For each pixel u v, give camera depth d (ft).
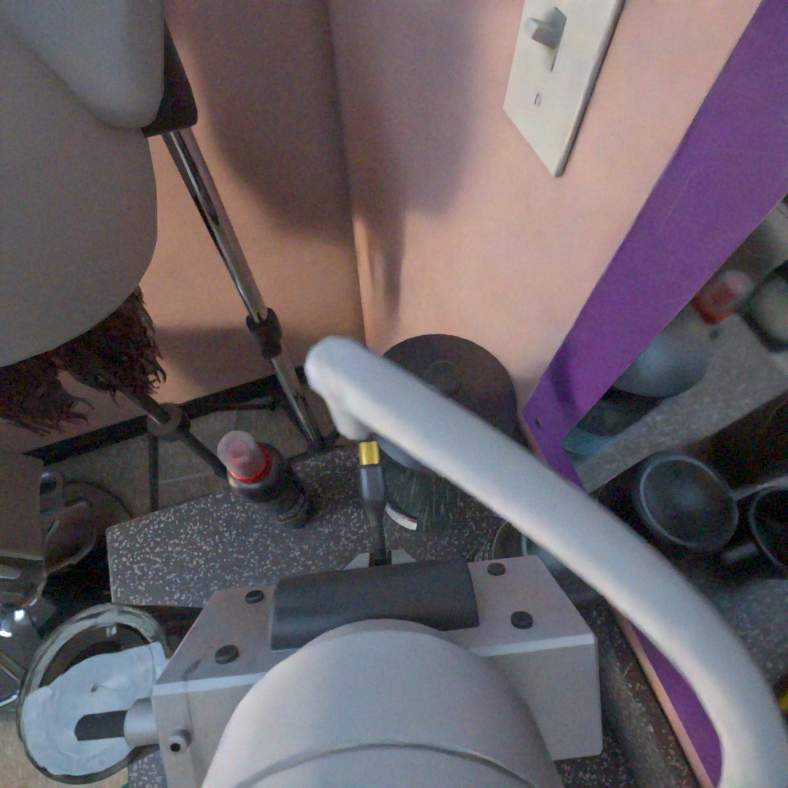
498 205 1.167
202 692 0.382
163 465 4.585
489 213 1.228
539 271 1.078
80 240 1.175
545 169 0.931
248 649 0.419
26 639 3.817
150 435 2.962
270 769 0.236
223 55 2.148
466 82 1.124
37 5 0.902
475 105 1.118
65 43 0.972
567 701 0.393
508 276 1.238
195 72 2.168
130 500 4.433
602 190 0.794
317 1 2.094
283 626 0.418
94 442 4.560
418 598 0.426
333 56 2.314
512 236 1.148
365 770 0.219
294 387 3.011
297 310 3.938
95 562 4.101
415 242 1.965
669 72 0.604
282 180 2.820
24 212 1.024
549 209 0.961
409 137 1.630
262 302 2.261
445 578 0.439
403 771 0.219
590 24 0.681
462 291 1.609
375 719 0.248
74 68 1.014
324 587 0.441
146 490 4.475
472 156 1.217
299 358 4.582
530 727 0.297
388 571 0.454
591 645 0.388
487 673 0.315
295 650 0.412
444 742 0.238
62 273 1.178
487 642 0.396
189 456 4.625
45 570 3.984
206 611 0.489
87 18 0.949
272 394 4.687
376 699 0.262
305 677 0.293
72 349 1.636
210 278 3.291
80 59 1.005
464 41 1.072
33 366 1.607
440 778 0.218
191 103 1.339
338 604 0.426
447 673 0.292
